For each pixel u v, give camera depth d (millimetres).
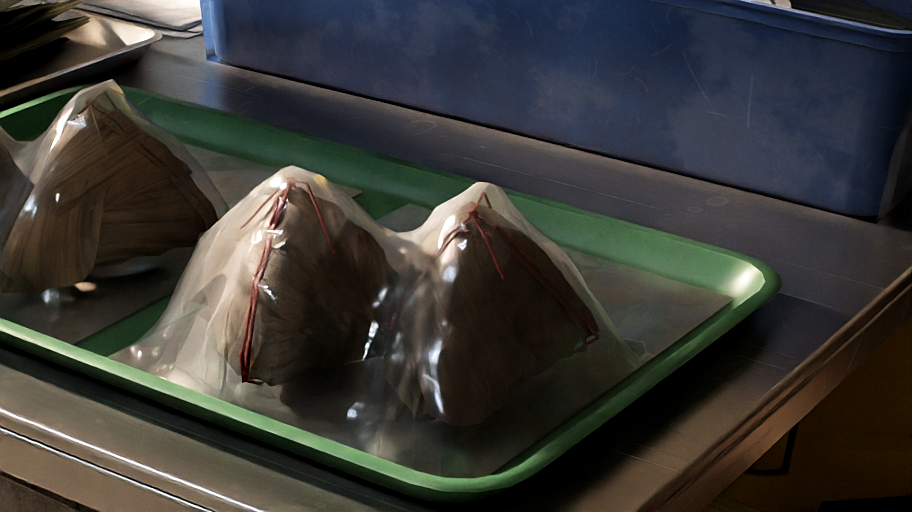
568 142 1228
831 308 1036
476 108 1252
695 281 1050
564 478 867
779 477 2217
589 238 1082
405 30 1252
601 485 863
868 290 1058
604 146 1215
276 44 1313
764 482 2217
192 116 1212
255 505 836
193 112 1212
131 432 887
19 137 1196
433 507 841
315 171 1167
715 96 1156
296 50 1307
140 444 878
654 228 1123
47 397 913
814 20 1092
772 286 1010
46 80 1260
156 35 1344
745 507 1590
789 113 1135
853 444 2226
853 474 2234
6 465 913
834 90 1112
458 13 1224
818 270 1080
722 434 909
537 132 1237
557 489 858
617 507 846
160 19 1421
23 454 903
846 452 2216
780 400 959
